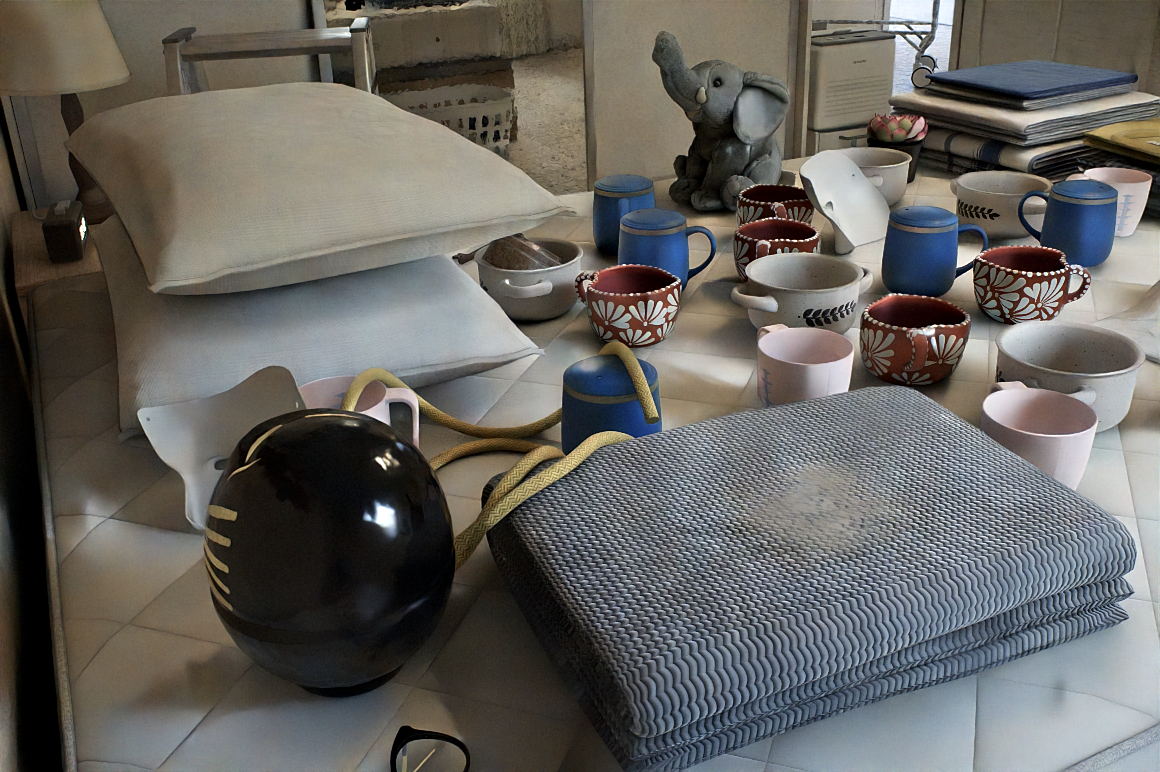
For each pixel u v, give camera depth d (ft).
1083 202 4.518
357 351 3.456
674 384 3.762
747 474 2.621
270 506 2.095
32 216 6.434
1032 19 14.259
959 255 4.872
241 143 3.517
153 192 3.355
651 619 2.126
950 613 2.202
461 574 2.787
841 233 4.865
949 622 2.213
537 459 2.702
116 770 2.214
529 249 4.232
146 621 2.651
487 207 3.474
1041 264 4.252
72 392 3.875
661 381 3.788
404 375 3.457
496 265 4.260
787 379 3.280
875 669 2.231
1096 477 3.106
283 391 3.086
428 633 2.301
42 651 3.383
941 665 2.316
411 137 3.686
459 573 2.792
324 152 3.478
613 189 4.836
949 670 2.322
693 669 2.036
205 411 3.205
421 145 3.628
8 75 5.791
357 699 2.375
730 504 2.502
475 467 3.286
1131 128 5.489
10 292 5.678
